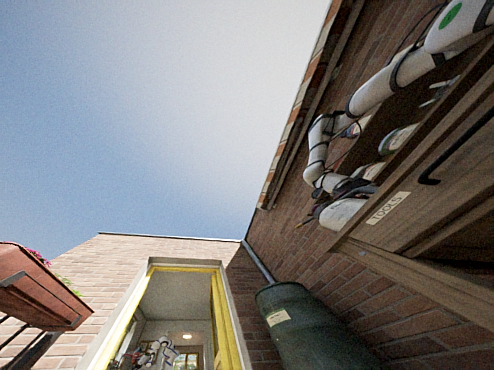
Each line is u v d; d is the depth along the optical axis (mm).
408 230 254
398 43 670
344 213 399
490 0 251
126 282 1356
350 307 800
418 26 608
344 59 926
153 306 3452
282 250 1460
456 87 405
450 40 299
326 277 956
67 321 660
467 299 202
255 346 935
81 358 791
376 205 304
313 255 1074
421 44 475
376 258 306
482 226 237
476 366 440
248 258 2058
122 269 1529
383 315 662
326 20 856
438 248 254
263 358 876
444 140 222
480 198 198
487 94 192
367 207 311
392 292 637
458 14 281
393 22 692
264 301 923
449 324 491
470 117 202
